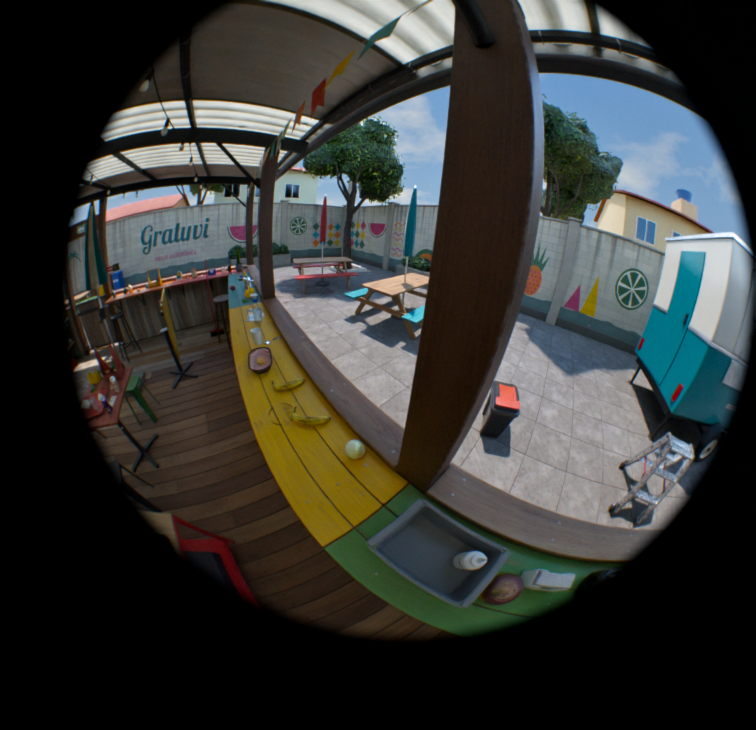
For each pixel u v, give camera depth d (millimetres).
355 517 354
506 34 106
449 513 389
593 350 3187
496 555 187
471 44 151
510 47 119
